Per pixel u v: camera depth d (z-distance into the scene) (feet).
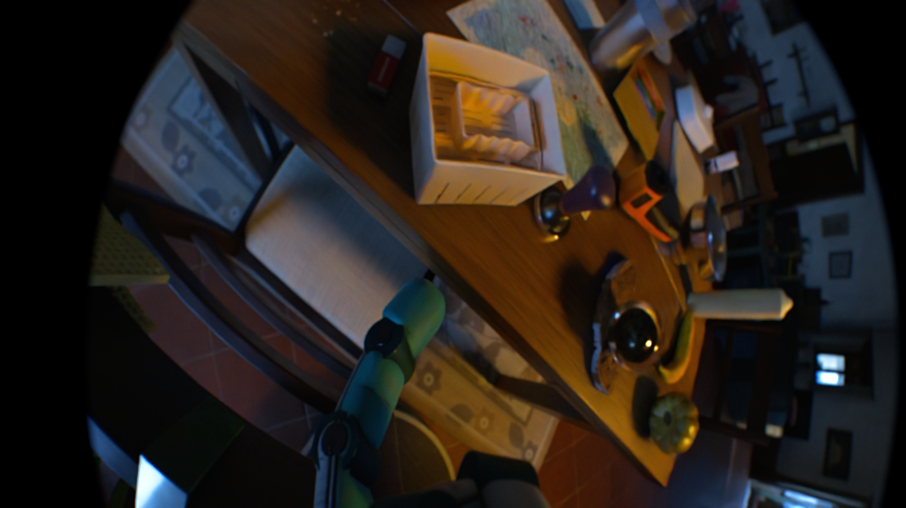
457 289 1.038
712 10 4.658
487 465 0.212
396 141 0.780
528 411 4.099
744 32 6.701
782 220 10.940
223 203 2.073
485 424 3.755
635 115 1.320
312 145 0.708
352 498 0.224
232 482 0.308
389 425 0.879
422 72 0.596
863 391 9.027
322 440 0.245
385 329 0.320
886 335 8.295
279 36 0.552
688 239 1.411
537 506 0.183
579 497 4.816
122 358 0.237
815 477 10.606
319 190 1.407
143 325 0.378
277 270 1.349
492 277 0.969
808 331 13.978
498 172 0.693
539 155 0.827
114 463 0.168
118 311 0.266
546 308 1.092
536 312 1.068
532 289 1.056
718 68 4.810
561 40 1.109
